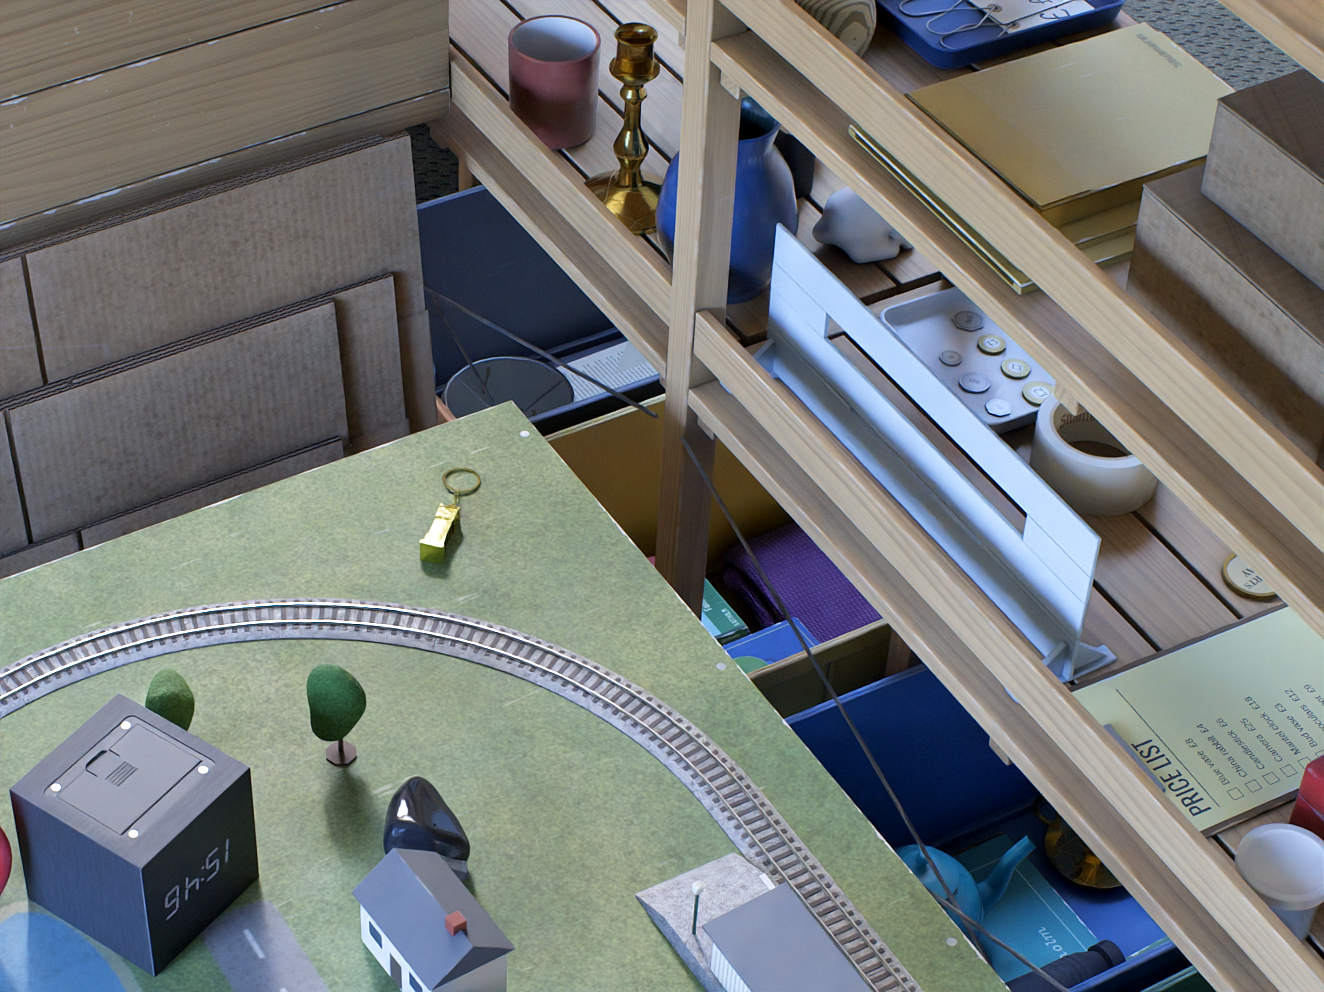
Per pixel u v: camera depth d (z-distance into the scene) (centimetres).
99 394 230.1
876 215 227.1
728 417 216.2
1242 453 156.8
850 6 188.7
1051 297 169.1
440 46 236.0
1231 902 173.6
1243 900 172.3
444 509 203.7
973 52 192.2
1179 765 189.8
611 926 178.4
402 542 203.6
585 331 331.2
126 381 230.6
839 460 201.2
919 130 175.8
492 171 239.3
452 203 308.1
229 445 239.2
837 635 292.0
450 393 305.0
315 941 177.8
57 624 198.1
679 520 228.8
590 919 178.8
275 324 234.7
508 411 213.8
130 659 195.2
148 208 225.9
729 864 181.1
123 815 171.4
